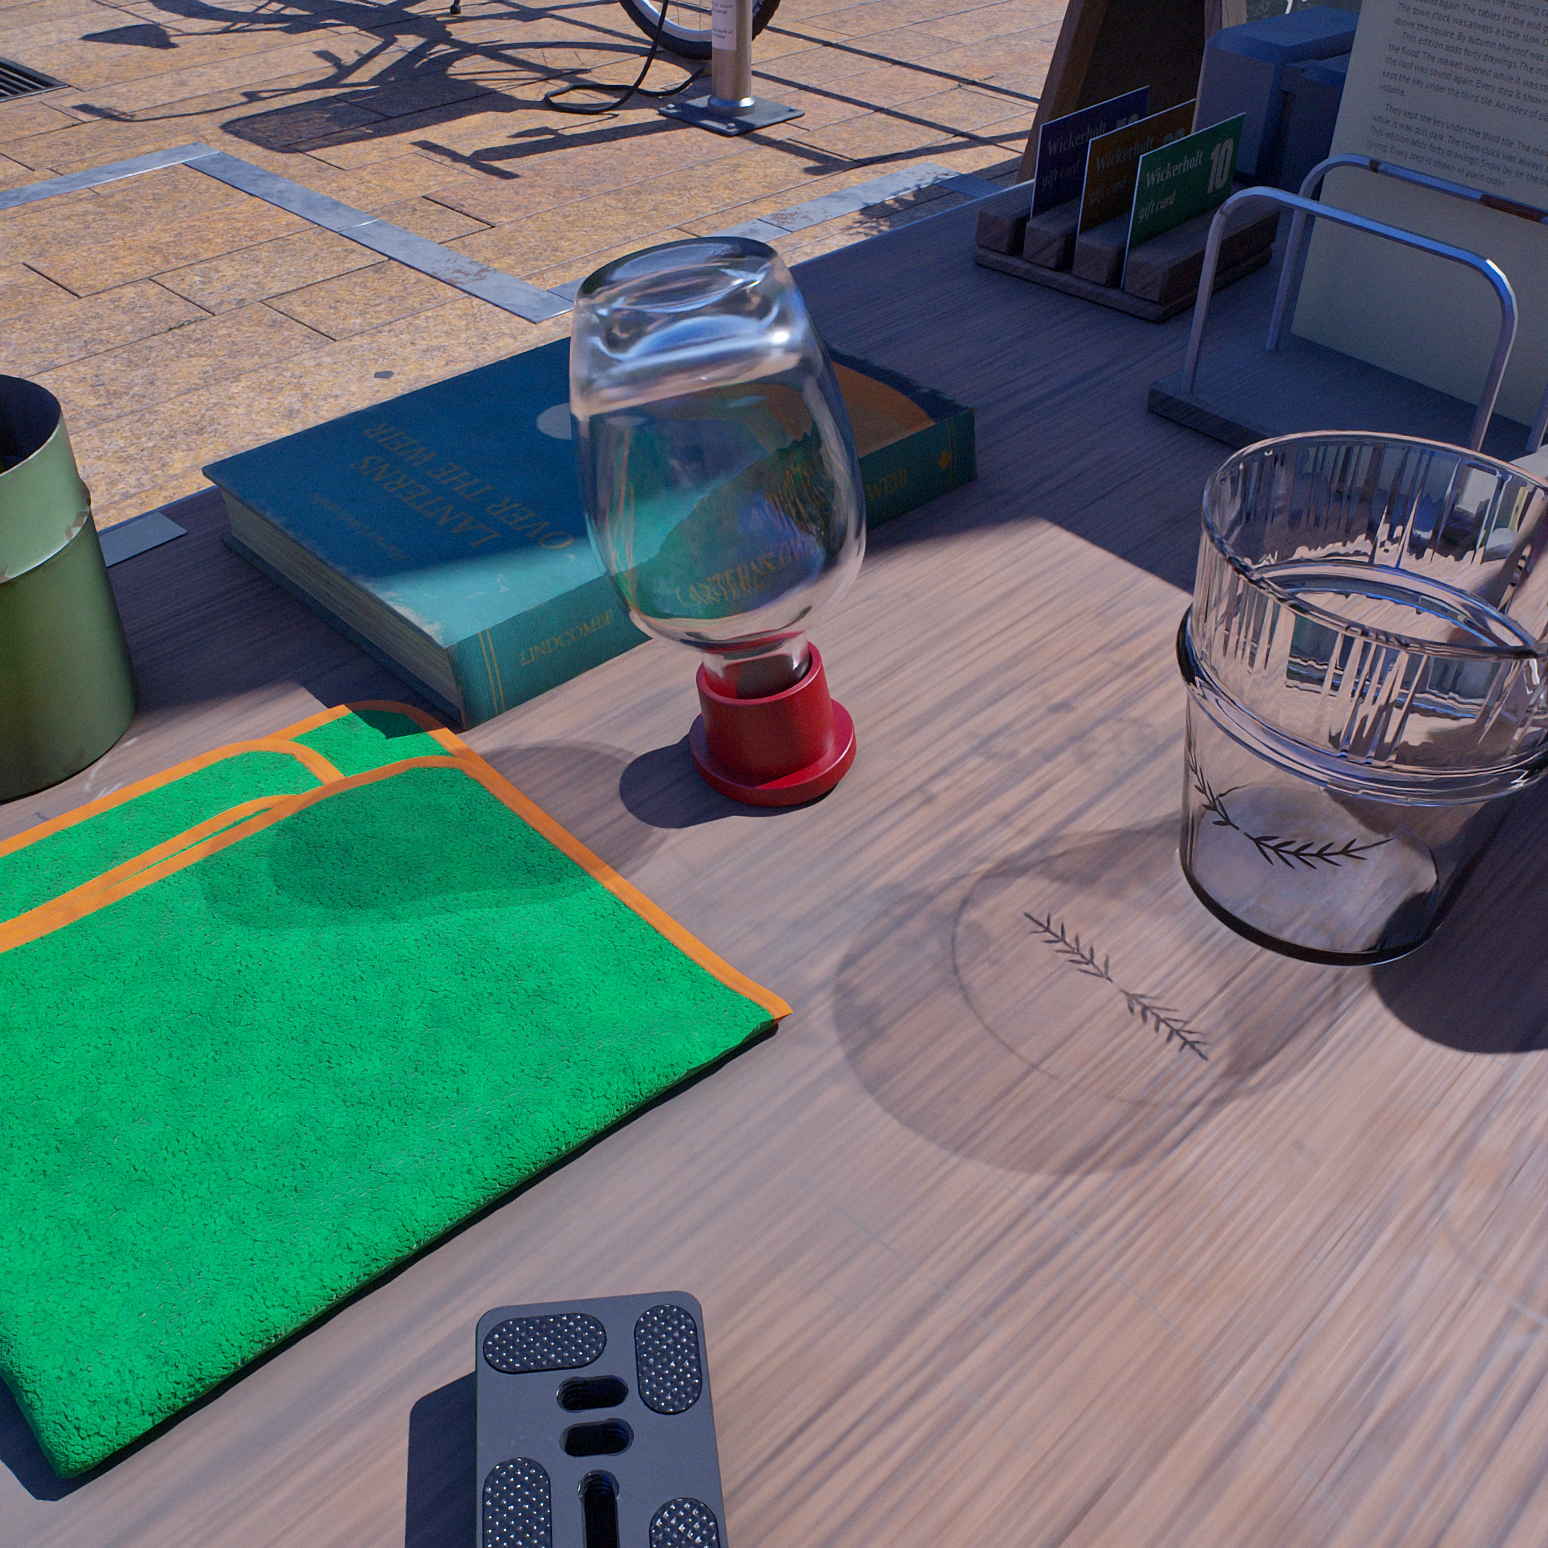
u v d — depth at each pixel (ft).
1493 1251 0.971
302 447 1.583
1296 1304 0.941
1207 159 2.116
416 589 1.383
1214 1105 1.060
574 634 1.403
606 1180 1.004
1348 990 1.144
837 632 1.488
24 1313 0.880
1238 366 1.879
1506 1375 0.905
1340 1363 0.911
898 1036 1.103
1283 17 2.504
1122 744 1.365
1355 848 1.066
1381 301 1.853
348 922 1.141
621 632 1.441
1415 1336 0.925
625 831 1.264
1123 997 1.135
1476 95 1.666
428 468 1.553
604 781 1.311
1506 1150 1.033
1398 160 1.763
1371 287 1.855
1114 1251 0.969
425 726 1.349
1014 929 1.187
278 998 1.082
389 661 1.423
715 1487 0.794
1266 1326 0.930
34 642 1.217
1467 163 1.705
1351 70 1.758
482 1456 0.804
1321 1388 0.898
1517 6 1.595
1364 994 1.141
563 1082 1.020
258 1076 1.030
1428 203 1.758
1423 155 1.739
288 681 1.410
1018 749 1.356
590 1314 0.870
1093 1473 0.857
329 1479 0.845
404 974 1.106
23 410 1.284
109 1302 0.896
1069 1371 0.906
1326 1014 1.126
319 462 1.559
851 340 1.999
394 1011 1.079
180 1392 0.854
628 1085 1.023
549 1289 0.941
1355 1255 0.969
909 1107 1.055
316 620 1.486
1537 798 1.320
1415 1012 1.128
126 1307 0.893
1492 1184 1.011
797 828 1.271
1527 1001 1.138
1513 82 1.631
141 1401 0.845
